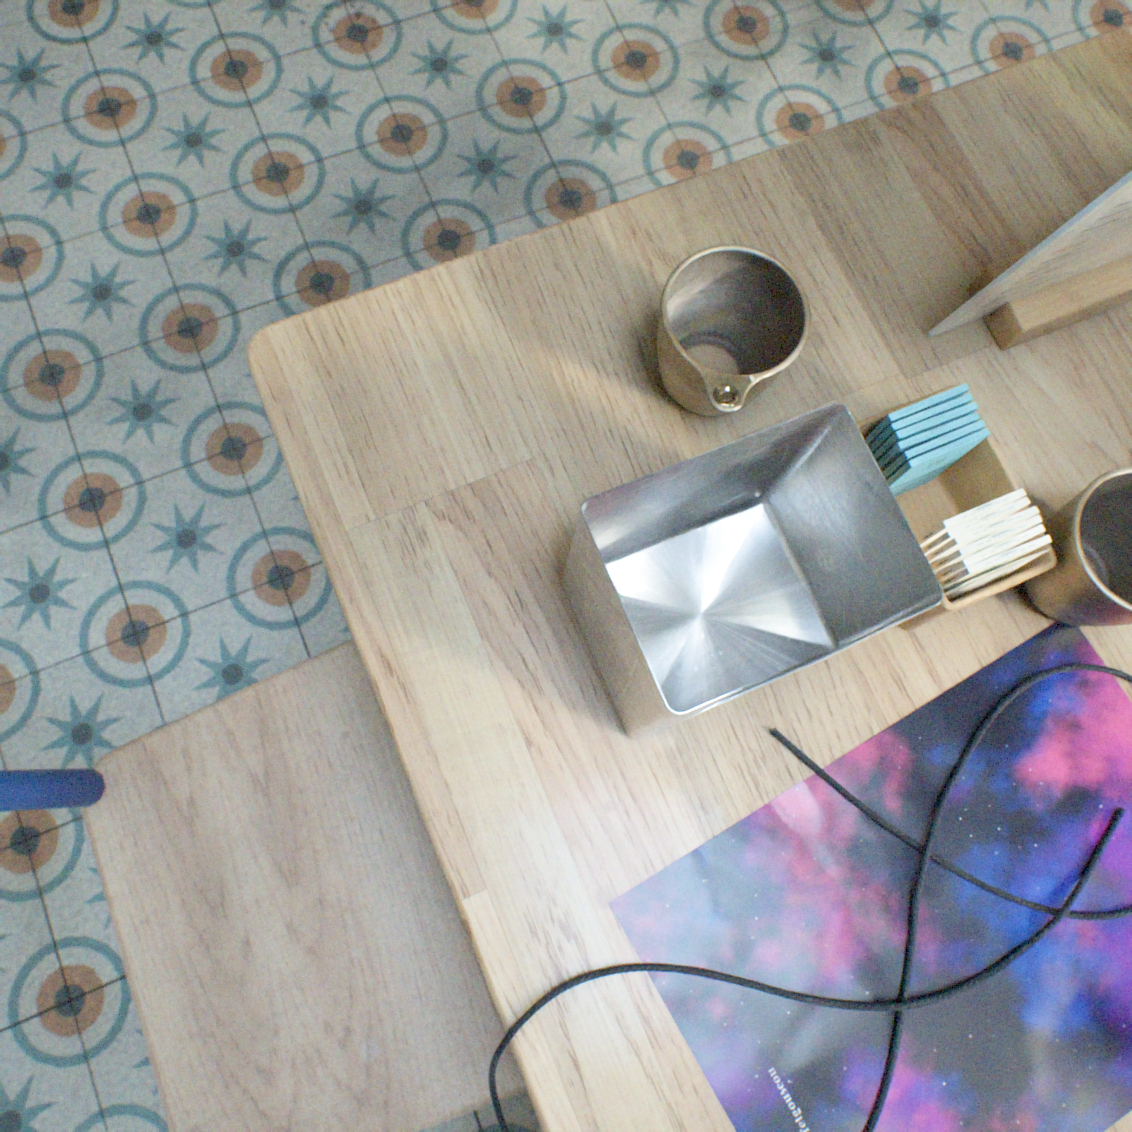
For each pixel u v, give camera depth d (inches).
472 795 18.48
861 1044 17.74
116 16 57.35
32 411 50.90
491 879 18.12
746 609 19.61
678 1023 17.66
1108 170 22.88
